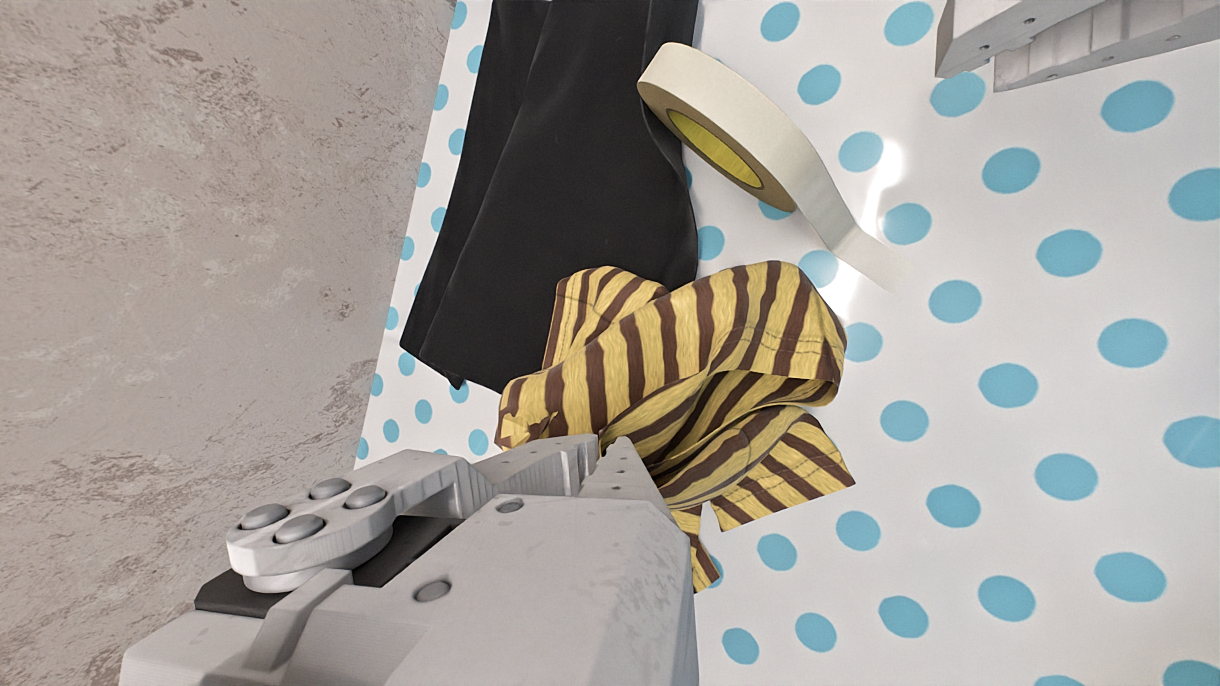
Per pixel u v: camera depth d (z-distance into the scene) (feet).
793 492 0.704
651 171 0.805
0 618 0.702
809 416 0.667
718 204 0.758
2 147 0.563
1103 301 0.553
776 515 0.722
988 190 0.600
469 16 0.996
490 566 0.186
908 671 0.646
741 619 0.748
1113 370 0.550
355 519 0.215
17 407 0.644
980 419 0.606
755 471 0.727
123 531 0.799
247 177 0.785
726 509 0.747
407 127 1.007
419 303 1.068
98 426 0.724
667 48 0.537
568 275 0.884
